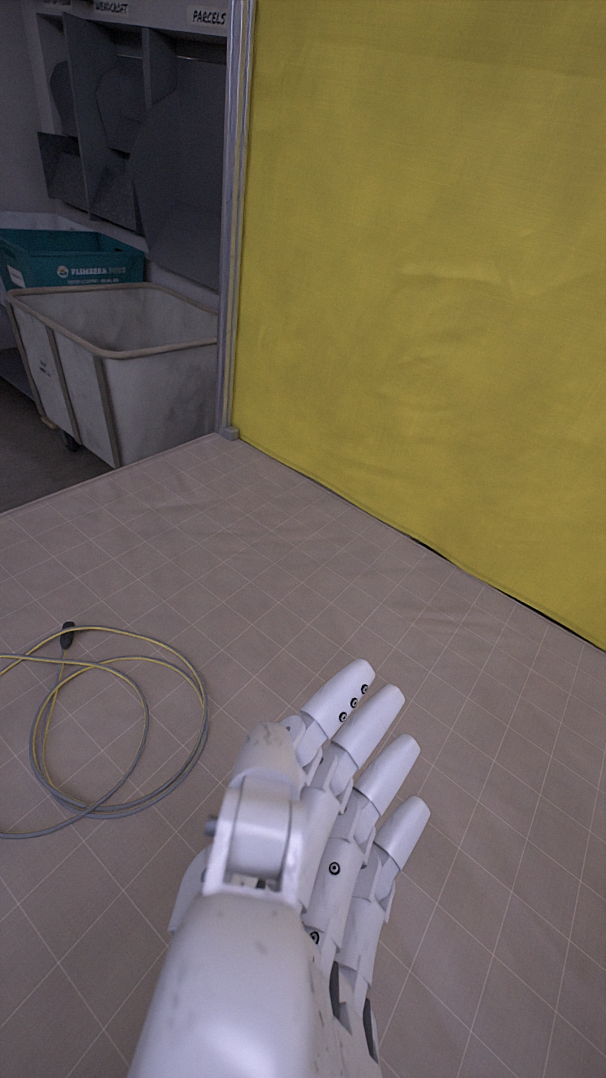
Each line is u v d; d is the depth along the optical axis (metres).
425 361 0.495
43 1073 0.227
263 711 0.392
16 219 1.982
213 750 0.360
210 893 0.063
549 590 0.534
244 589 0.493
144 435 1.523
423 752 0.391
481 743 0.407
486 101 0.366
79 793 0.321
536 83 0.344
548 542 0.506
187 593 0.475
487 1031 0.268
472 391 0.482
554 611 0.544
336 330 0.546
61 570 0.467
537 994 0.284
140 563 0.494
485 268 0.421
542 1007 0.280
